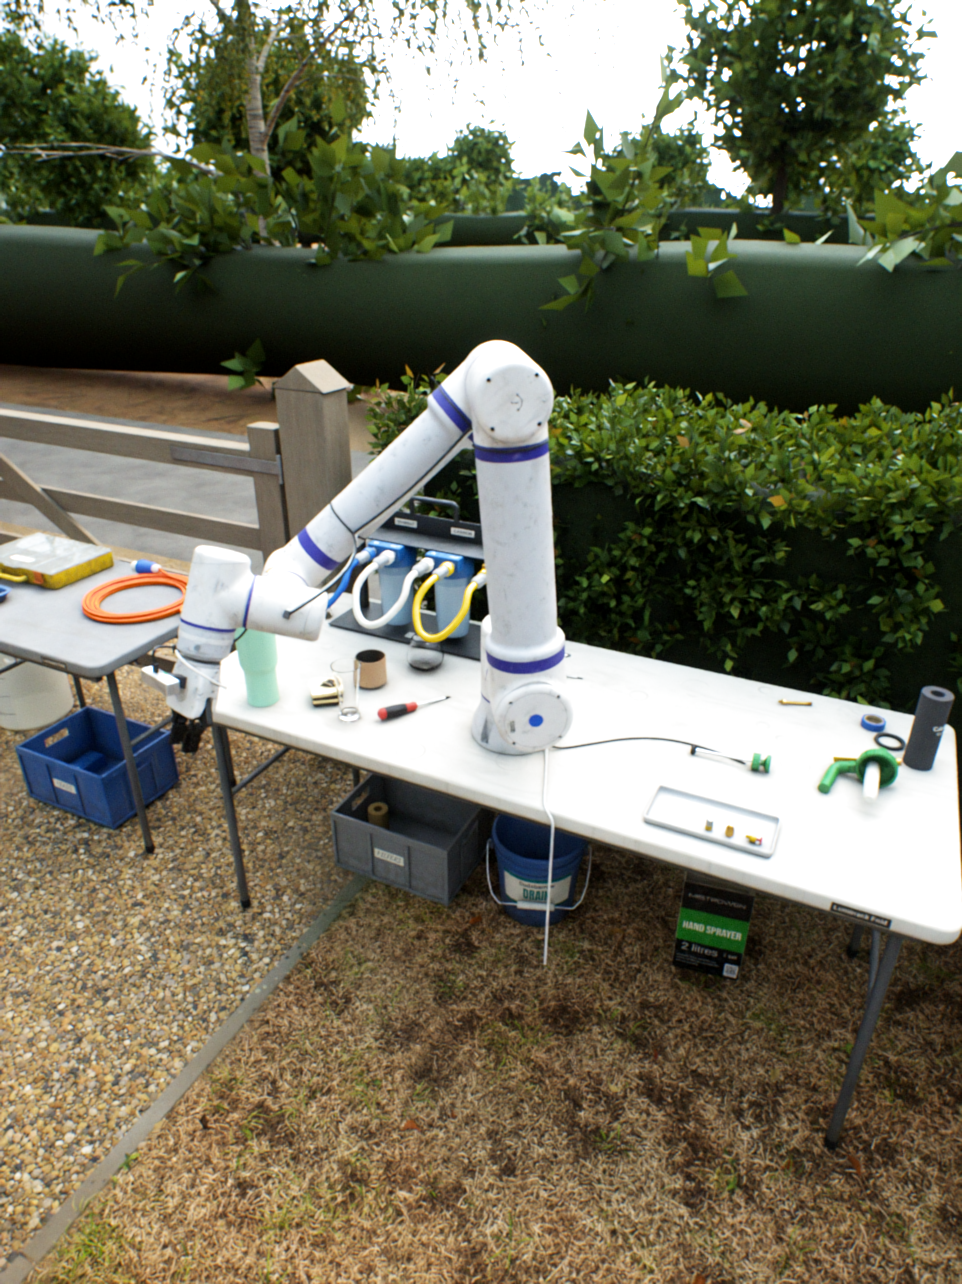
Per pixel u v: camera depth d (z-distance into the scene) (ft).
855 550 7.072
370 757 6.074
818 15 113.988
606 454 7.480
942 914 4.737
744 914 6.945
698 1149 5.972
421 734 6.342
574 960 7.492
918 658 7.261
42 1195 5.657
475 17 27.468
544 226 152.505
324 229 28.005
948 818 5.503
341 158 25.566
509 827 8.069
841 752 6.177
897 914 4.735
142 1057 6.584
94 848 8.754
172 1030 6.819
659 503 7.249
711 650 7.659
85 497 10.328
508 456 4.618
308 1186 5.722
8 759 10.170
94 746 10.102
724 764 6.027
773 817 5.437
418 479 5.054
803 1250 5.343
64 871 8.459
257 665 6.475
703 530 7.206
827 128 127.504
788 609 7.330
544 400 4.450
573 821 5.475
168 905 8.047
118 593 8.658
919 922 4.685
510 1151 5.946
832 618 6.936
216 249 28.660
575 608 8.094
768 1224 5.530
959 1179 5.803
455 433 4.996
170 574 8.923
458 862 8.049
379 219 163.908
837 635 7.479
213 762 10.159
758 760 5.896
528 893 7.584
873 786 5.501
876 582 7.152
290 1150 5.906
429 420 5.043
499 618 5.151
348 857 8.363
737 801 5.644
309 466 8.462
